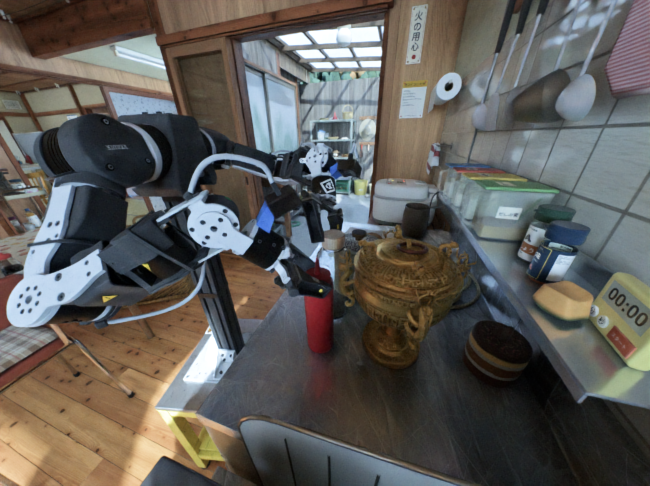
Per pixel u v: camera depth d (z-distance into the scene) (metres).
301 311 0.534
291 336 0.467
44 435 0.950
